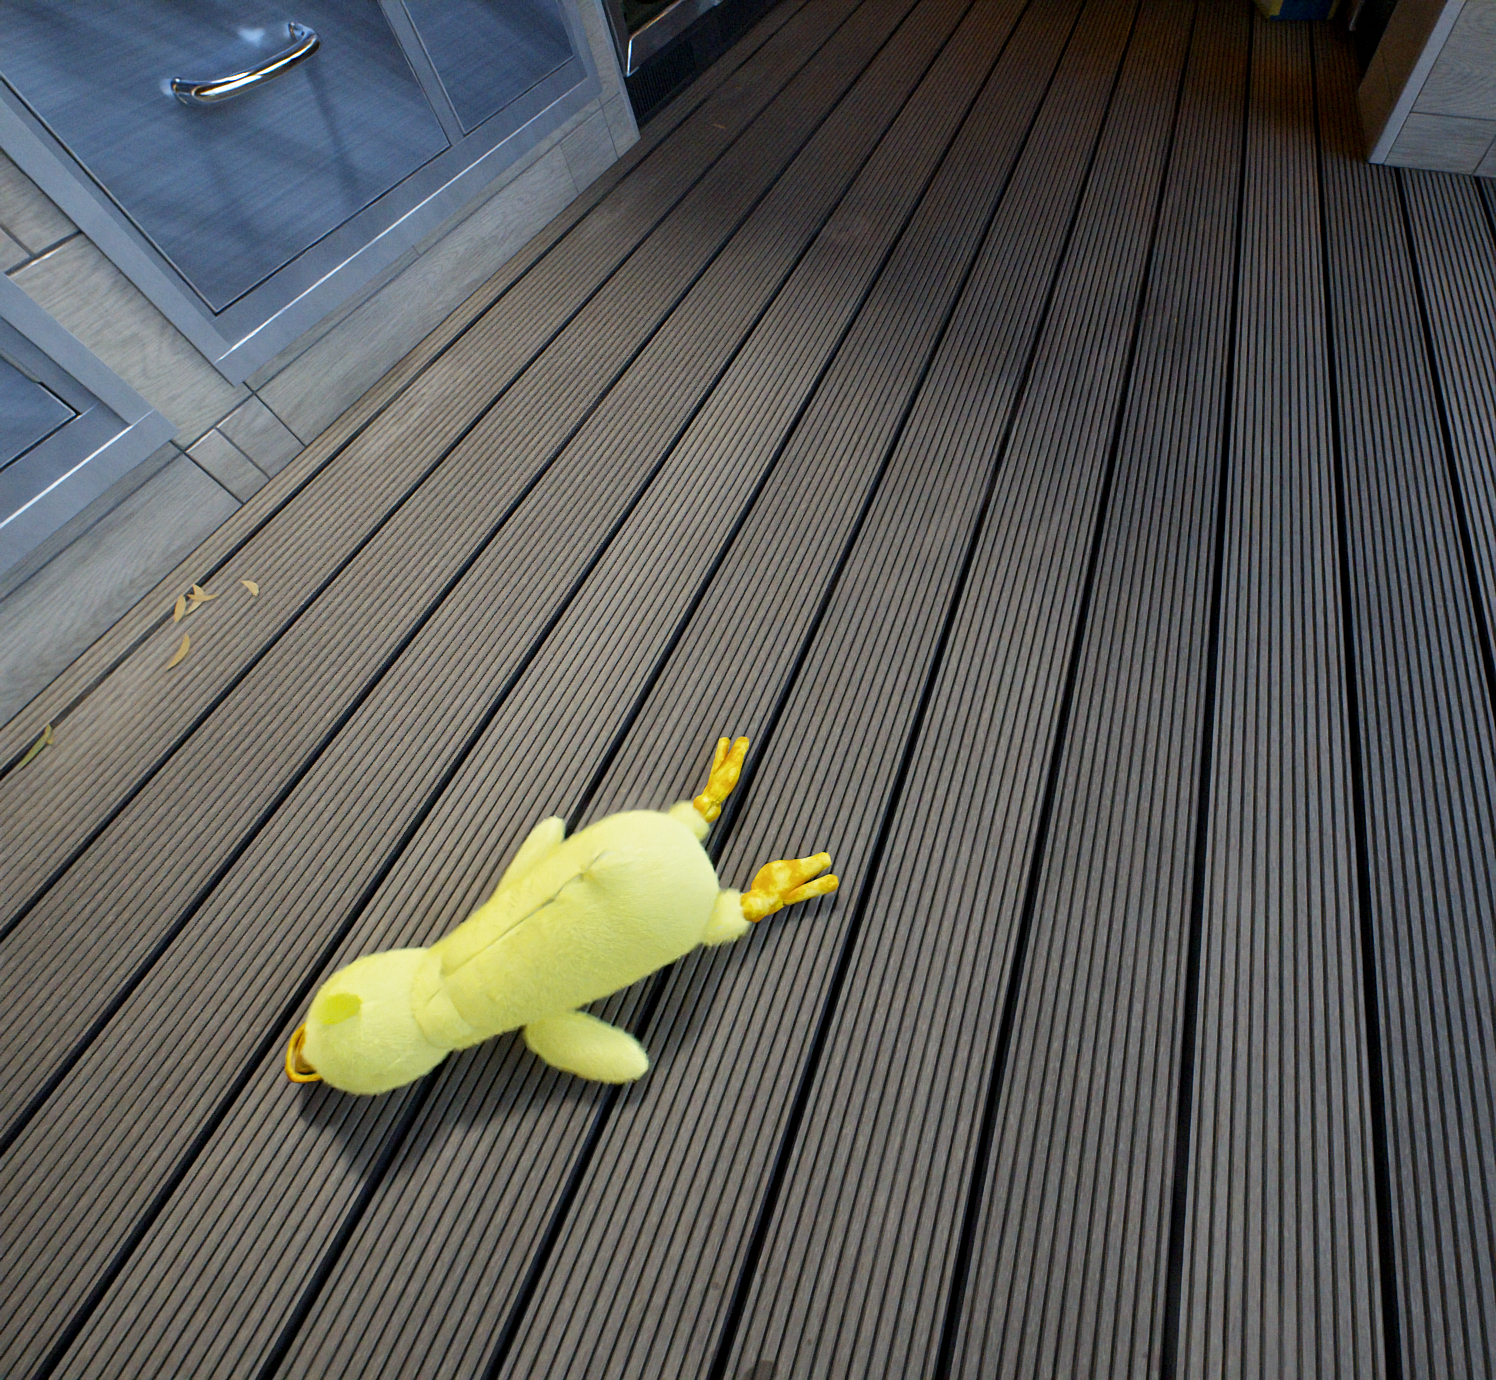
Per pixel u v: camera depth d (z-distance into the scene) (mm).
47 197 706
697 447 1000
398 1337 503
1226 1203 540
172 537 873
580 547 900
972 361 1102
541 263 1264
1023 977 626
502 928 542
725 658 809
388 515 935
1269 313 1167
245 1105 577
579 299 1201
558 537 910
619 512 935
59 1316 509
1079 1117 570
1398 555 886
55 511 762
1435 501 936
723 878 674
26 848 694
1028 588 861
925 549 895
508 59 1168
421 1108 578
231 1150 561
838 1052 595
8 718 767
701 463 982
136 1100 581
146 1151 563
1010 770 732
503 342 1136
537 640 825
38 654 778
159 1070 591
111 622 834
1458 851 685
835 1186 547
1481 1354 494
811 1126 568
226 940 648
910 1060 592
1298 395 1056
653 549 900
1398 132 1394
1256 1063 590
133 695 787
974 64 1740
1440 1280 517
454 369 1099
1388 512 926
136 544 840
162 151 780
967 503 938
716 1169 553
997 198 1383
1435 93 1332
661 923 553
